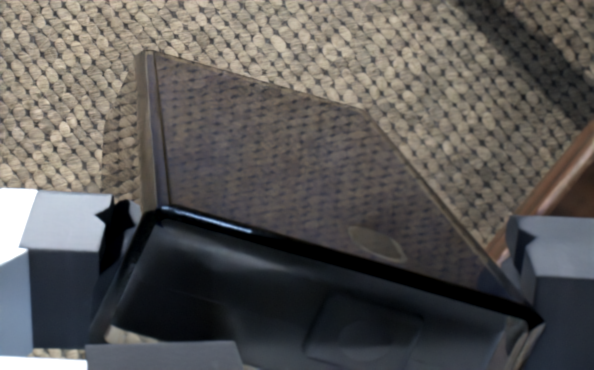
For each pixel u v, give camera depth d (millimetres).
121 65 1102
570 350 157
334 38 1112
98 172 1089
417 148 1101
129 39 1106
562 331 156
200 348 126
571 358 158
